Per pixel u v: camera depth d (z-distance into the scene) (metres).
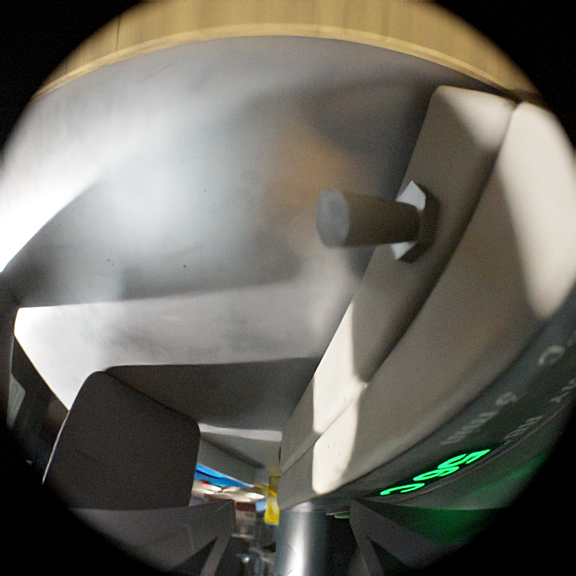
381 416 0.063
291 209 0.101
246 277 0.121
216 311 0.135
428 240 0.058
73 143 0.082
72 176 0.092
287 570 0.131
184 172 0.093
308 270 0.117
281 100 0.077
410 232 0.059
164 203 0.101
